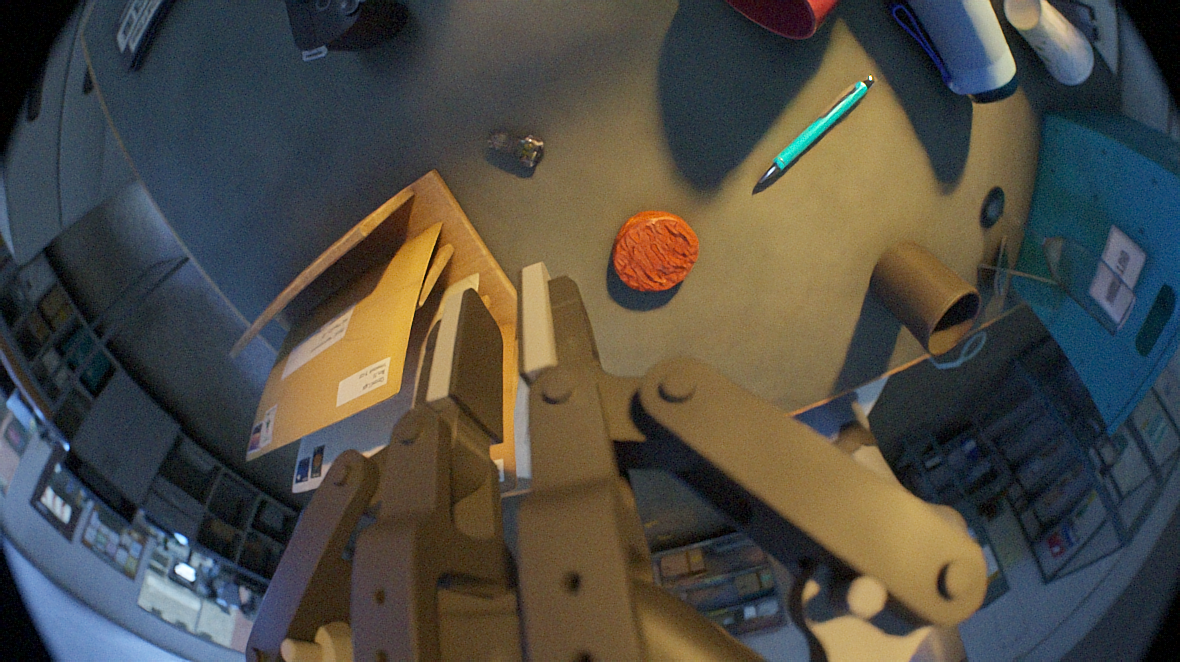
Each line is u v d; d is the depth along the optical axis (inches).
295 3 3.27
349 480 2.17
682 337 13.78
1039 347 65.29
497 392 3.41
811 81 7.35
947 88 6.47
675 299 12.53
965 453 95.56
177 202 6.93
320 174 8.16
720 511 2.24
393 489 2.04
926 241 10.89
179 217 7.35
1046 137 5.83
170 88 4.01
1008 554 63.57
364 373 6.58
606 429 2.07
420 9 5.64
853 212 10.23
